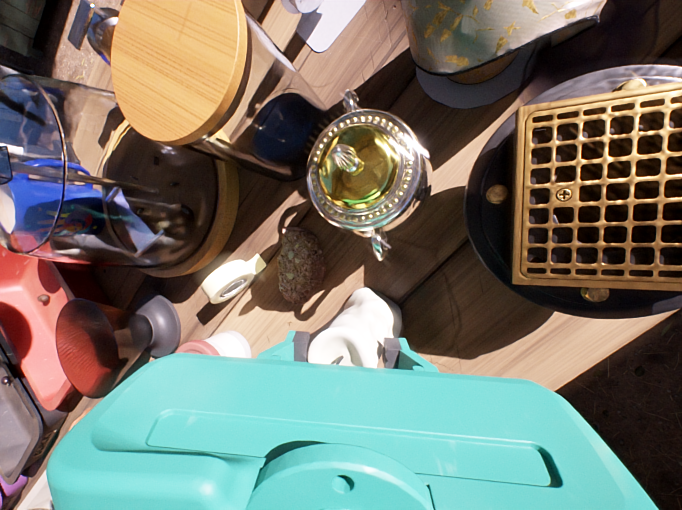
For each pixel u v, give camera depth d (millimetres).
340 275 287
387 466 76
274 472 78
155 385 118
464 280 245
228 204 309
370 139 159
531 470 90
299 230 293
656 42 190
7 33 1693
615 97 137
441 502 77
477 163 182
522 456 95
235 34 141
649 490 875
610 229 192
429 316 258
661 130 132
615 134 145
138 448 89
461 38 163
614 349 210
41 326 490
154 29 161
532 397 119
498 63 204
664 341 836
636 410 871
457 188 242
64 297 468
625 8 194
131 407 104
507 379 131
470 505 77
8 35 1701
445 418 107
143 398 110
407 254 261
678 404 834
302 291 293
